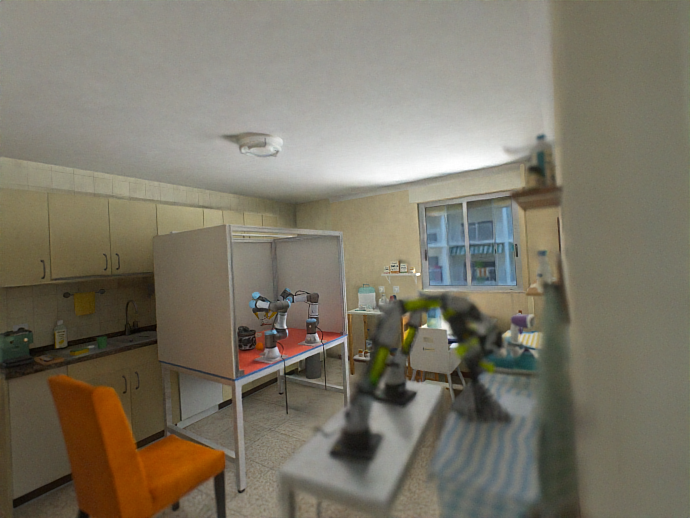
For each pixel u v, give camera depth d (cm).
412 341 135.4
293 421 309.9
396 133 249.9
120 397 260.9
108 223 282.1
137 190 334.2
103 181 309.4
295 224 533.7
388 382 137.1
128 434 145.2
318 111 205.5
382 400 136.1
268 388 394.5
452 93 191.9
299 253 360.7
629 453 37.2
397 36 139.2
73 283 286.2
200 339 235.8
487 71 170.3
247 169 323.6
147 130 219.7
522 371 167.3
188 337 244.5
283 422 309.0
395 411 127.7
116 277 286.8
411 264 429.4
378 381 104.3
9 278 229.6
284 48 143.0
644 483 35.7
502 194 374.9
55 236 251.9
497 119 233.8
